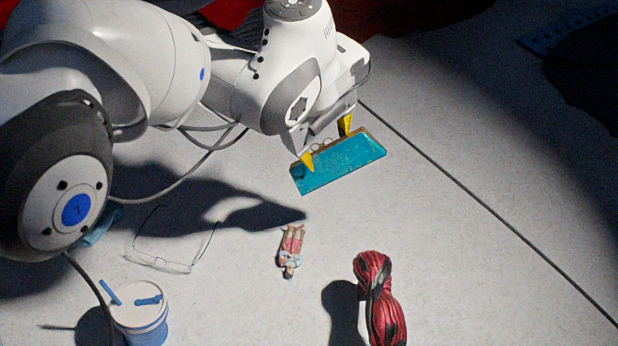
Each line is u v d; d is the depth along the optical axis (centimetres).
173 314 107.0
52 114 37.4
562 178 128.7
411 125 143.6
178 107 52.4
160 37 47.8
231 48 73.1
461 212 122.6
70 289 111.7
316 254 115.8
